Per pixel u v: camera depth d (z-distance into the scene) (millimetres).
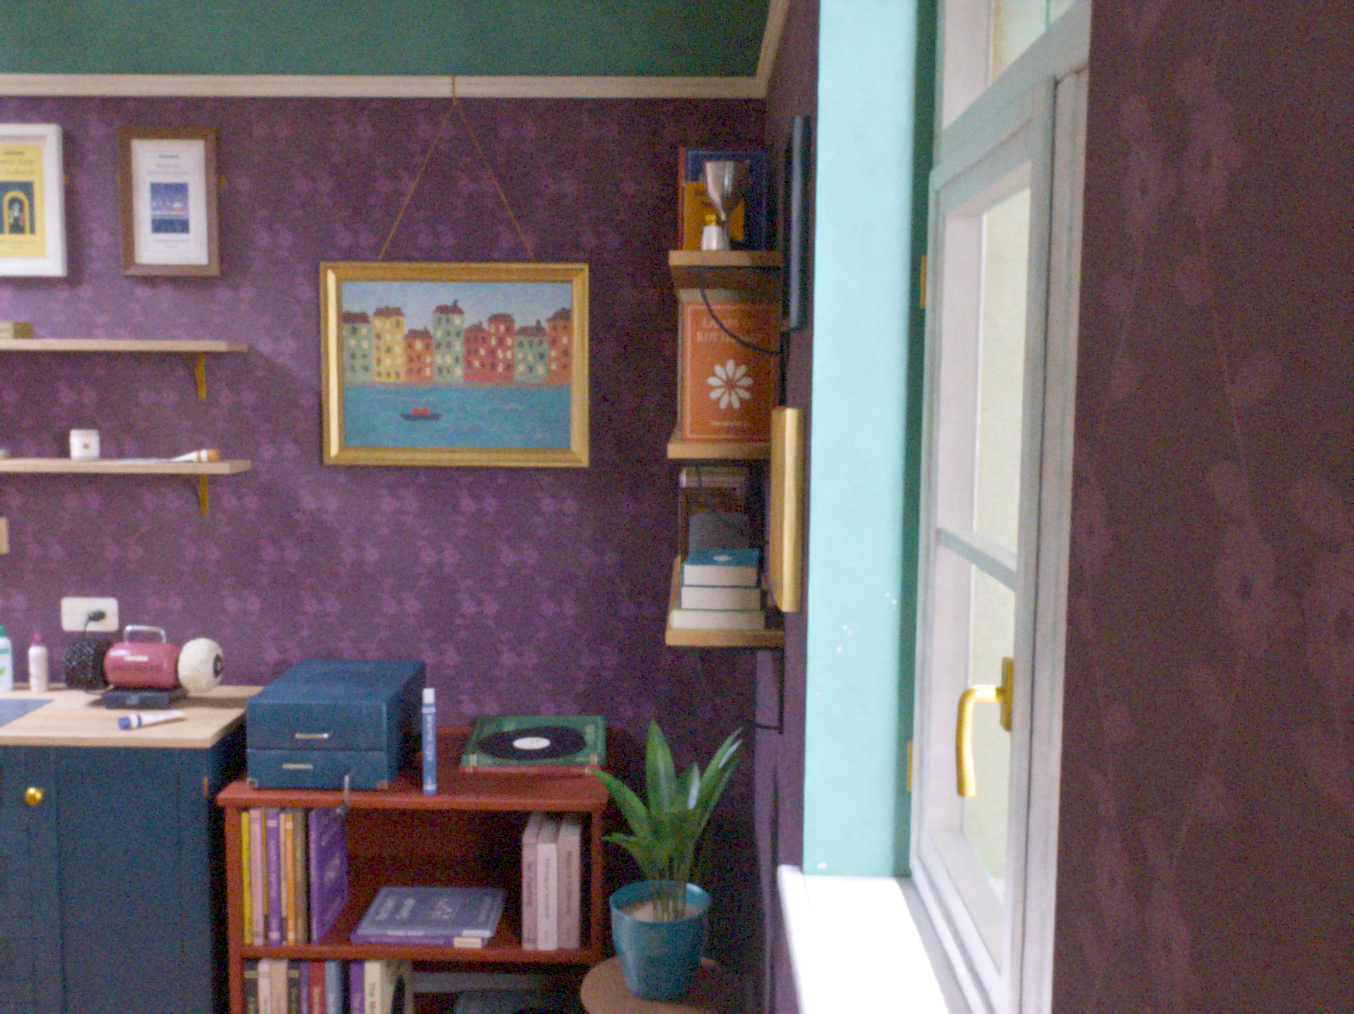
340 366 3067
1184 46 416
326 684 2786
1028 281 1154
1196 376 403
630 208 3033
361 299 3058
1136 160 460
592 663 3146
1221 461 383
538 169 3029
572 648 3143
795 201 1800
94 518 3136
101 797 2747
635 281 3050
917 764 1702
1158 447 435
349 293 3057
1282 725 342
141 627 2958
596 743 2873
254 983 2696
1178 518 417
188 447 3113
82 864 2763
